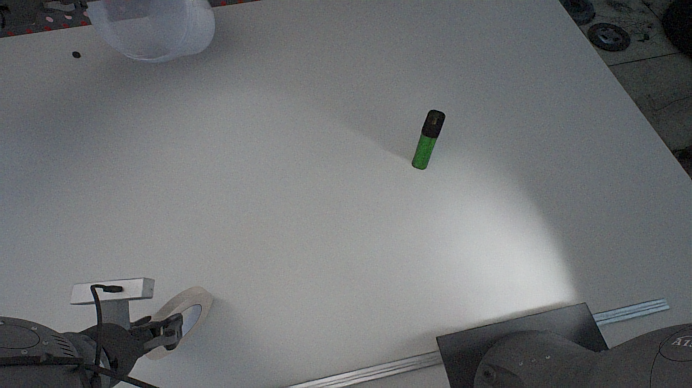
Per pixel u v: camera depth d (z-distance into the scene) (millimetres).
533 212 706
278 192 734
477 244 677
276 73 887
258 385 573
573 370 383
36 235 697
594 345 570
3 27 530
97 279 656
